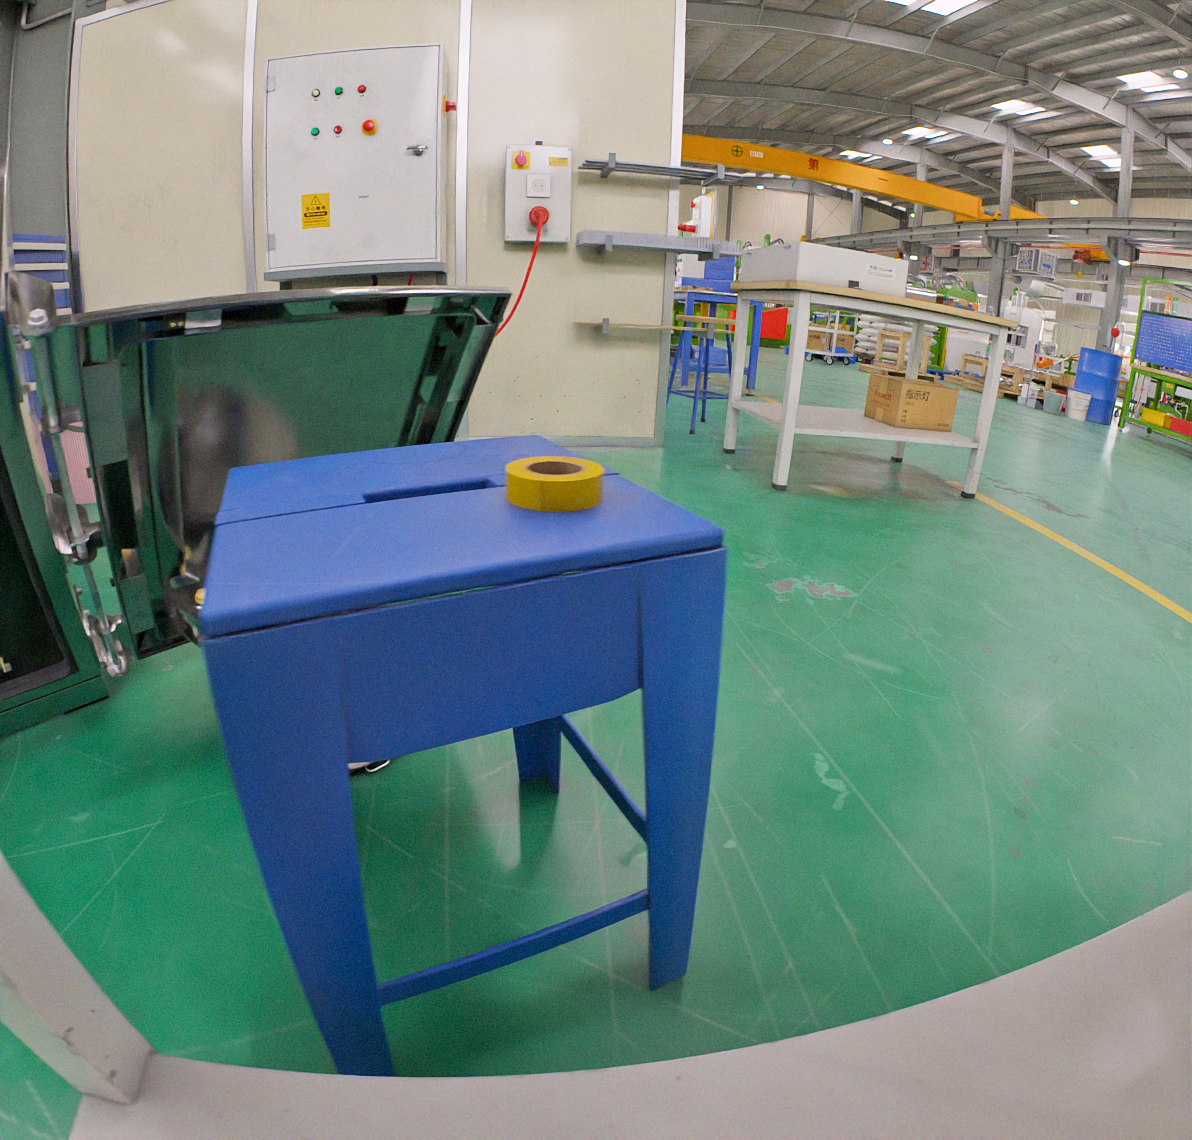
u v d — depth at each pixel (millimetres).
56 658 782
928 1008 297
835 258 1757
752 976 537
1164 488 2895
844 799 762
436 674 305
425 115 1703
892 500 2051
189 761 774
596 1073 276
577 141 2011
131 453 614
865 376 7133
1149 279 4817
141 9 1491
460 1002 509
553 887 639
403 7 1695
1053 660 1080
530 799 762
